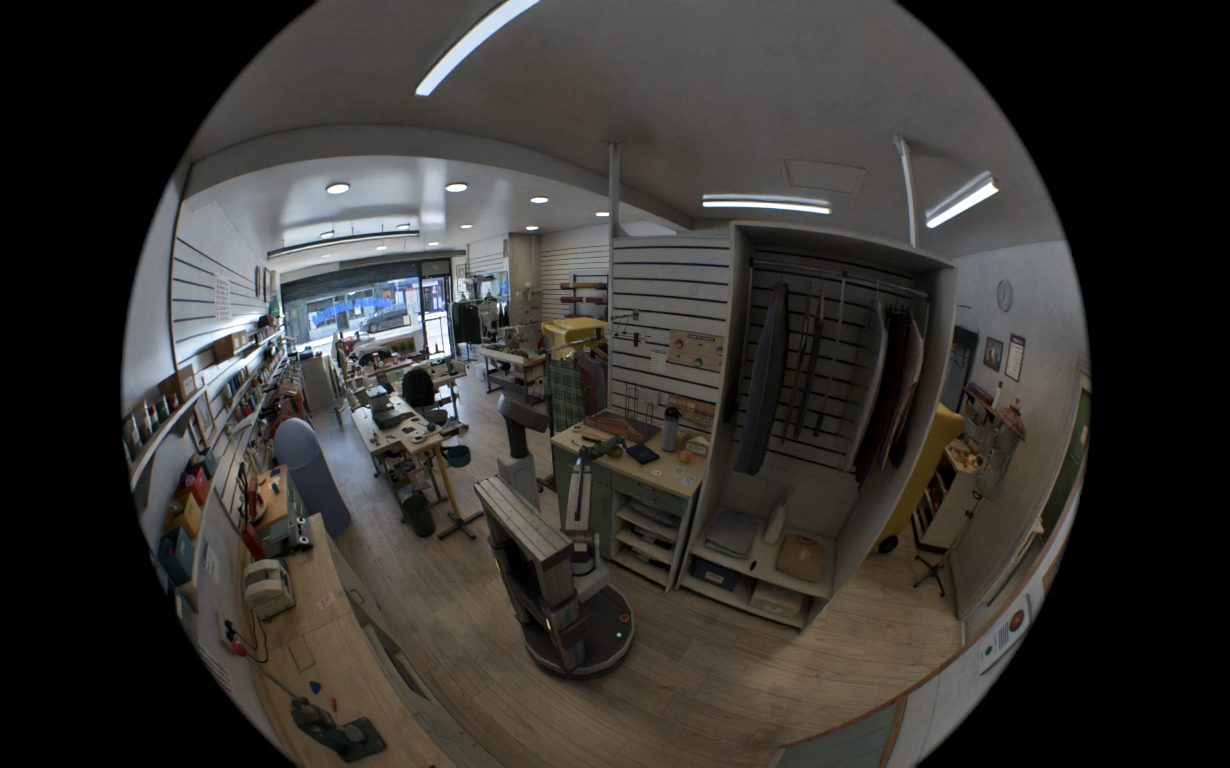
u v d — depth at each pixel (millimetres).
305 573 667
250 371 1507
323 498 1663
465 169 1457
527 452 1024
